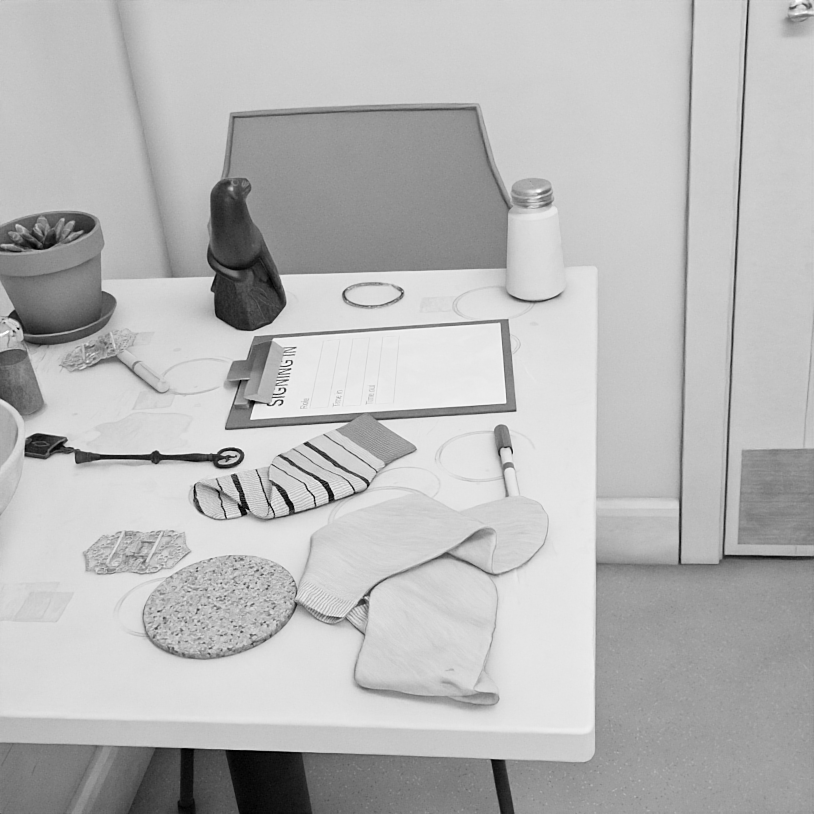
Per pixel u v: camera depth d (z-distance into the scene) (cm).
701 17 155.6
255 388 103.0
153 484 93.7
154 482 93.9
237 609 78.4
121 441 99.9
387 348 109.4
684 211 169.9
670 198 169.3
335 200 163.1
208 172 176.8
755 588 191.1
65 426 103.0
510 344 108.0
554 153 168.4
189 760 158.3
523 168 170.0
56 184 147.3
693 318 176.2
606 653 181.2
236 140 160.5
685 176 167.5
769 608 186.7
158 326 118.8
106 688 74.0
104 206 161.1
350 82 167.3
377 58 165.2
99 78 160.2
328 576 79.8
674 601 190.1
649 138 165.6
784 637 180.8
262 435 98.6
